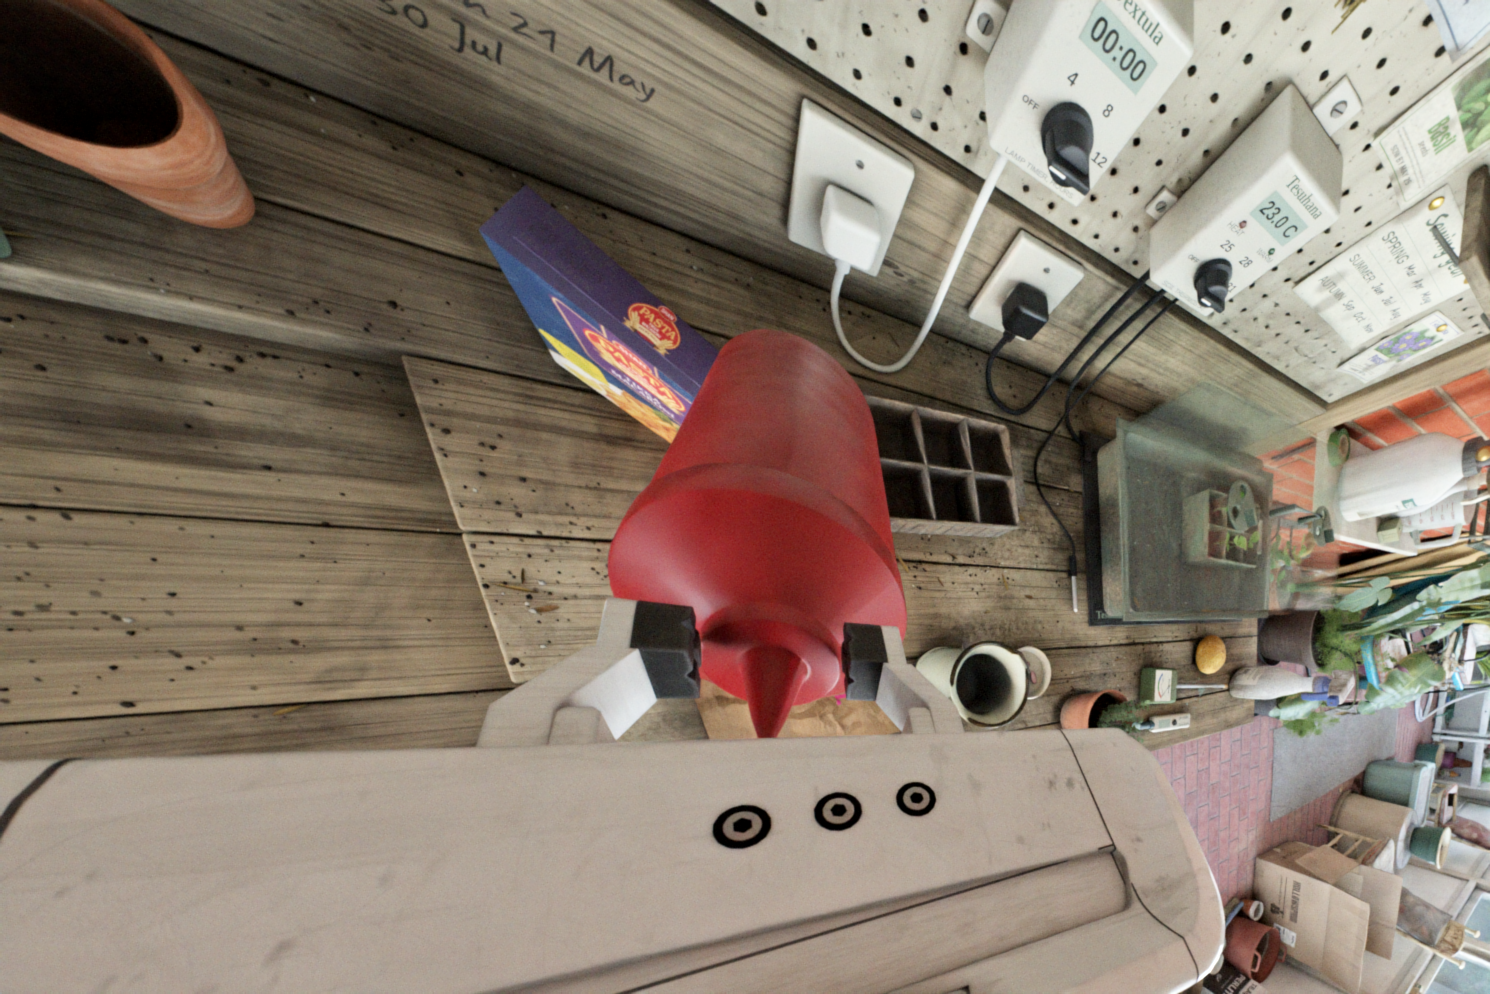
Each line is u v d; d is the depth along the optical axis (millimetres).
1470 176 357
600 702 90
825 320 422
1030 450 573
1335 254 428
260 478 279
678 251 356
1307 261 434
